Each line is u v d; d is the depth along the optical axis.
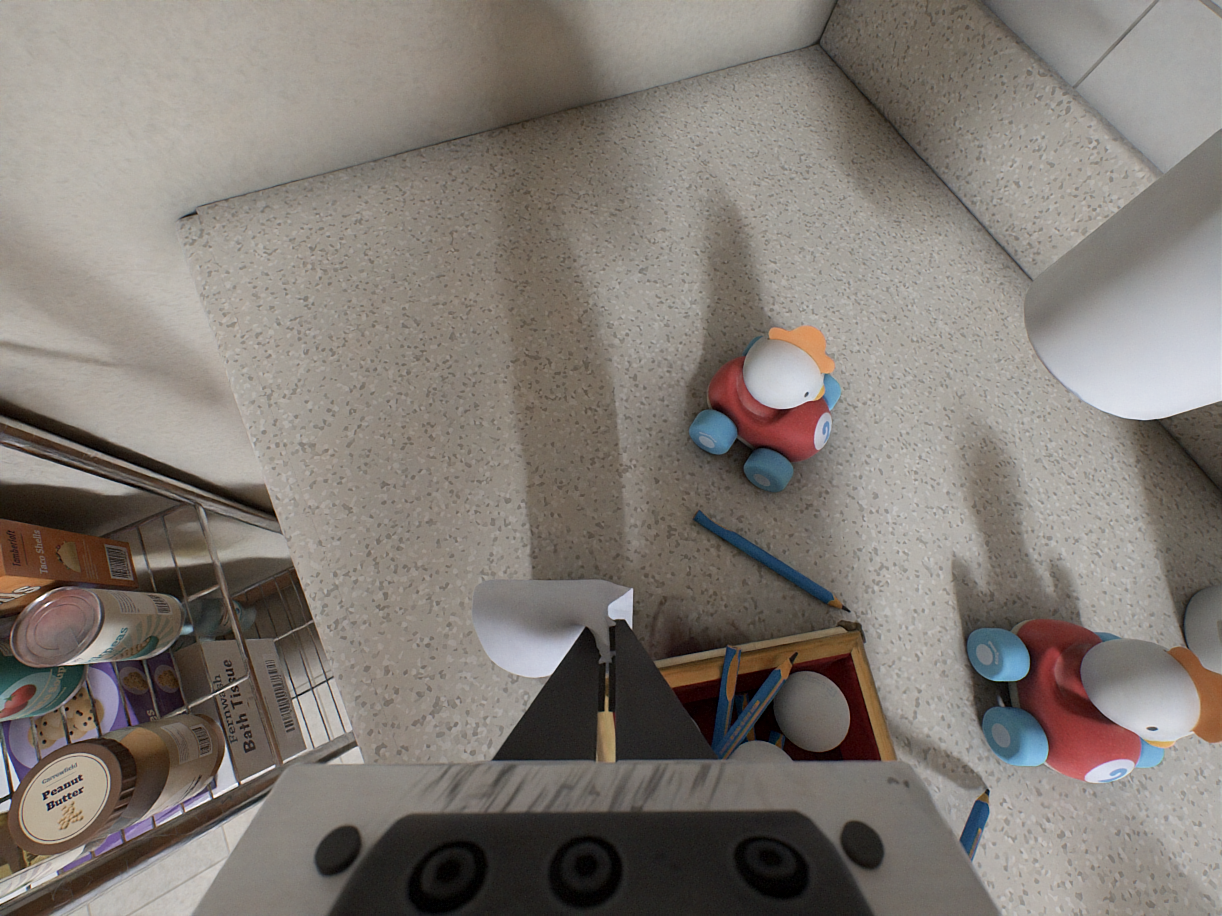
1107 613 0.330
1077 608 0.328
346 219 0.362
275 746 0.549
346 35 0.309
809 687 0.247
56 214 0.315
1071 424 0.379
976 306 0.409
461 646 0.275
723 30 0.438
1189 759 0.303
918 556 0.327
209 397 0.514
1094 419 0.384
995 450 0.363
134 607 0.516
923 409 0.367
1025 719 0.274
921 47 0.421
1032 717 0.276
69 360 0.404
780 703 0.251
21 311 0.354
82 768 0.415
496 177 0.393
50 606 0.475
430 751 0.257
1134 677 0.239
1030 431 0.372
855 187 0.439
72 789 0.409
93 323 0.387
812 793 0.081
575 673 0.138
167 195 0.337
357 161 0.380
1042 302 0.238
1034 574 0.333
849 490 0.337
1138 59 0.325
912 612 0.313
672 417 0.340
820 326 0.382
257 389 0.311
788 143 0.448
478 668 0.272
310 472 0.297
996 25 0.375
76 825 0.402
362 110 0.351
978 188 0.429
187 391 0.492
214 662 0.761
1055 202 0.386
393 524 0.293
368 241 0.358
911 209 0.438
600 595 0.162
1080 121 0.353
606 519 0.310
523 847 0.056
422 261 0.358
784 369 0.268
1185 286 0.182
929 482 0.347
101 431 0.482
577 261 0.375
